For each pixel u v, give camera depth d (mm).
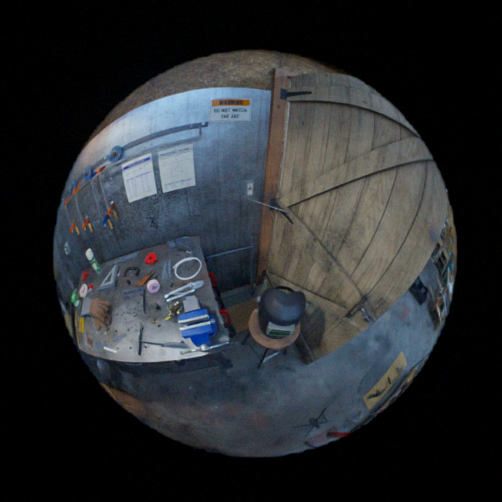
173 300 742
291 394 1051
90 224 687
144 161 693
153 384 939
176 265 902
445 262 1857
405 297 1757
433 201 202
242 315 1654
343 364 1227
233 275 1711
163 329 627
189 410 827
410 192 303
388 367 1023
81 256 759
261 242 1491
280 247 1389
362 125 368
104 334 494
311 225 929
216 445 471
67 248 563
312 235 911
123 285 754
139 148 618
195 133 727
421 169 205
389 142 294
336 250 769
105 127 300
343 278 724
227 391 1063
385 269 490
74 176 323
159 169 785
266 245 1541
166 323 652
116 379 677
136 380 889
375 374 1023
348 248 685
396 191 365
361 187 524
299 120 707
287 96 651
